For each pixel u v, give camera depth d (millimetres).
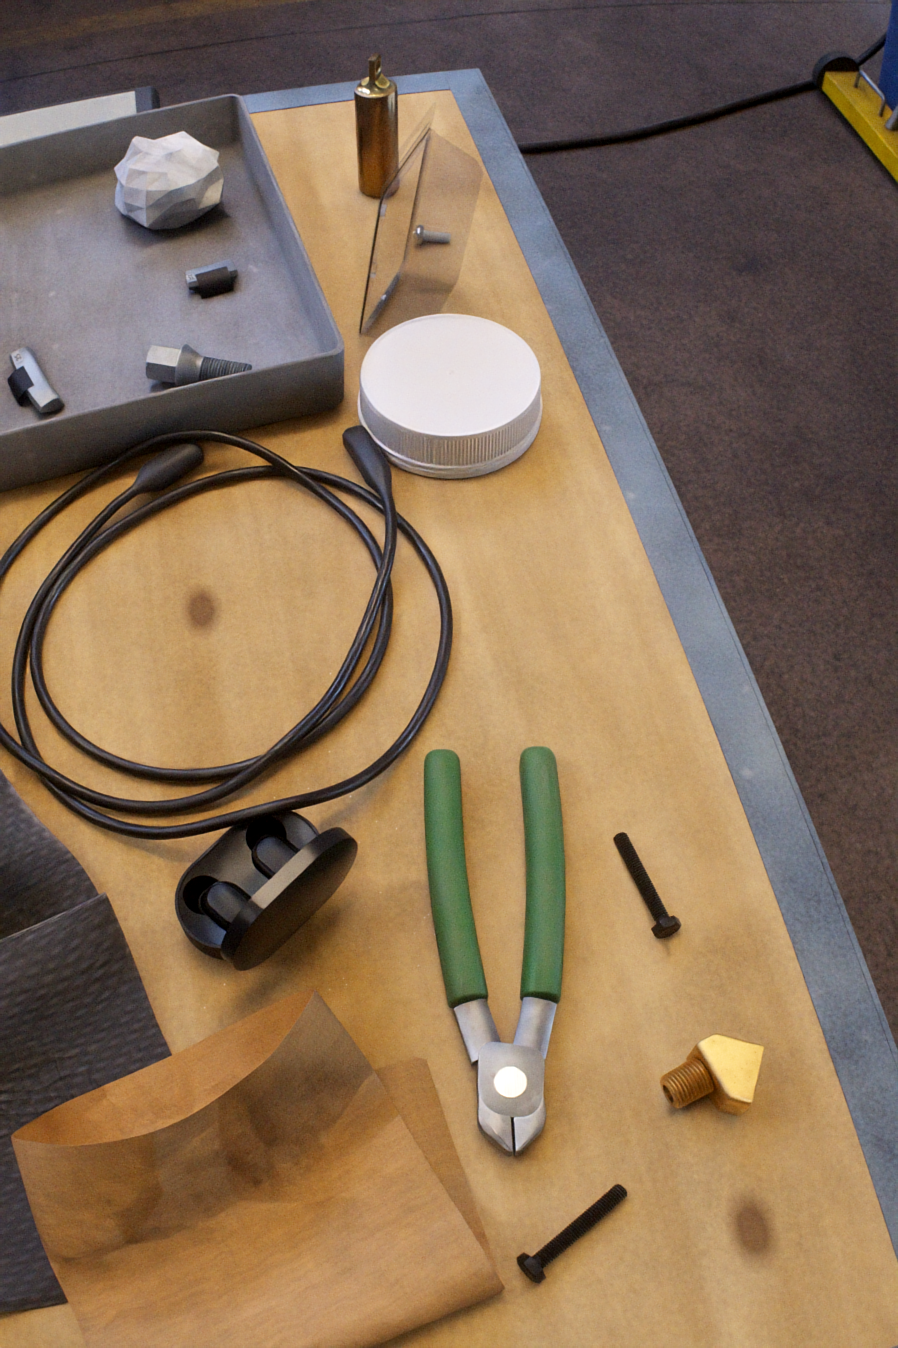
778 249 1788
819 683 1347
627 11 2232
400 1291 355
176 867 458
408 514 556
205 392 552
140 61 2123
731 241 1795
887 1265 374
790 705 1331
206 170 651
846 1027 422
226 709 498
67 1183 354
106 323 626
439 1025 425
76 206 688
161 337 619
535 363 573
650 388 1607
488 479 568
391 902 451
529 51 2126
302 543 546
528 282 649
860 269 1767
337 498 553
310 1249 371
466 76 774
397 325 588
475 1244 364
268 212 672
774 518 1481
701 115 1980
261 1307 356
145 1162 354
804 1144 399
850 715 1323
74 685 504
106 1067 413
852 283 1746
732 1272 375
